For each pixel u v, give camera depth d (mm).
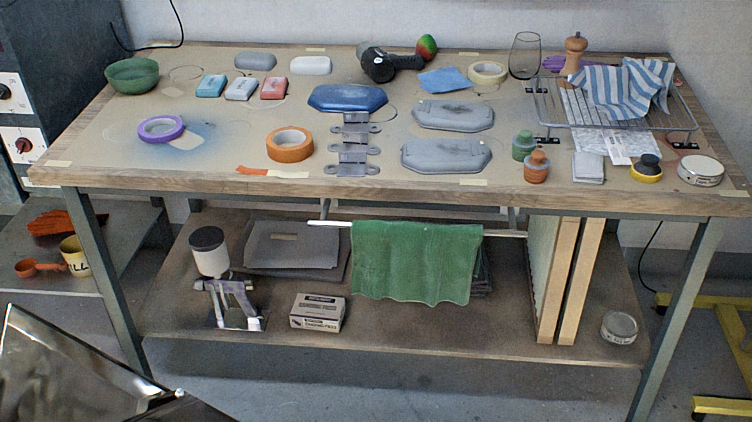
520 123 1629
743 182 1417
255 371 2145
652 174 1407
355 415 2007
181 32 1983
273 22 2010
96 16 1855
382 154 1524
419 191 1417
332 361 2174
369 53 1805
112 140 1588
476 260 1476
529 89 1760
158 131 1620
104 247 1721
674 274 2479
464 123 1591
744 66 1956
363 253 1458
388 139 1577
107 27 1918
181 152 1541
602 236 2286
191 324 1981
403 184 1427
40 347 1493
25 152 1666
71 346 1474
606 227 2290
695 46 1932
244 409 2029
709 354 2180
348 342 1917
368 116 1622
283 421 1993
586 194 1390
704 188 1401
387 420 1991
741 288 2423
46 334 1505
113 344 2245
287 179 1448
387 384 2097
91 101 1848
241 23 2022
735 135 2098
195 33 2058
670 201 1371
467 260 1430
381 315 2001
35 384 1504
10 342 1538
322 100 1688
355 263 1480
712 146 1533
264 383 2106
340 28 2001
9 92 1564
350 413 2013
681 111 1565
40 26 1599
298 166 1488
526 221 2217
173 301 2060
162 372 2147
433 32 1981
